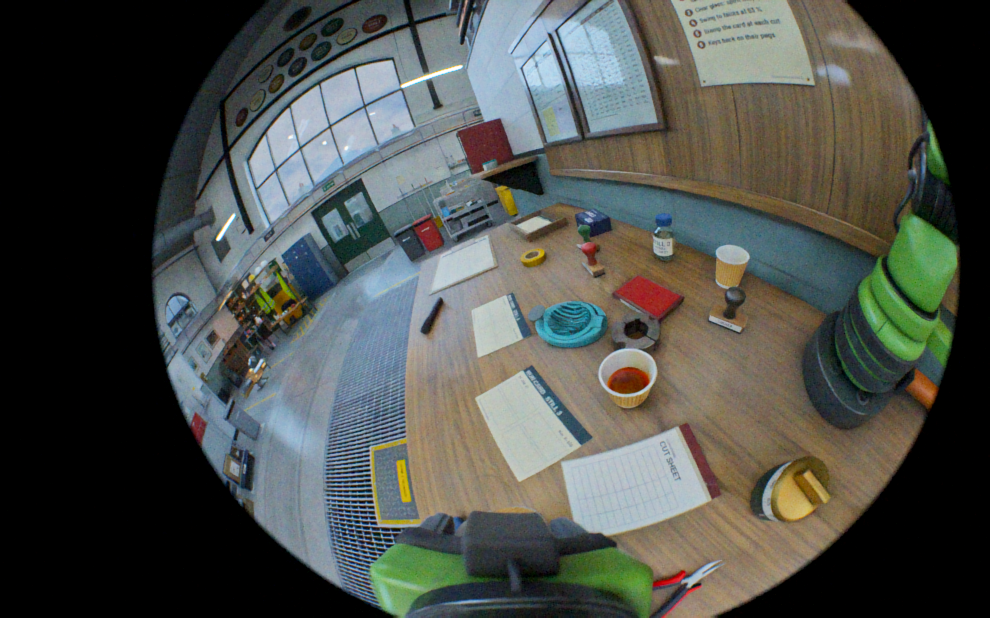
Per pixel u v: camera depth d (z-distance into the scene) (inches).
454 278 25.10
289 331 116.96
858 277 5.25
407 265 142.82
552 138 30.00
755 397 6.80
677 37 7.72
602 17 10.16
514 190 70.09
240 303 99.21
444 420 10.29
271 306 94.94
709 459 5.50
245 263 101.94
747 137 8.90
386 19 82.07
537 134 35.66
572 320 14.80
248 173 75.21
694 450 5.98
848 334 3.78
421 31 113.30
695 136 12.26
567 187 36.74
